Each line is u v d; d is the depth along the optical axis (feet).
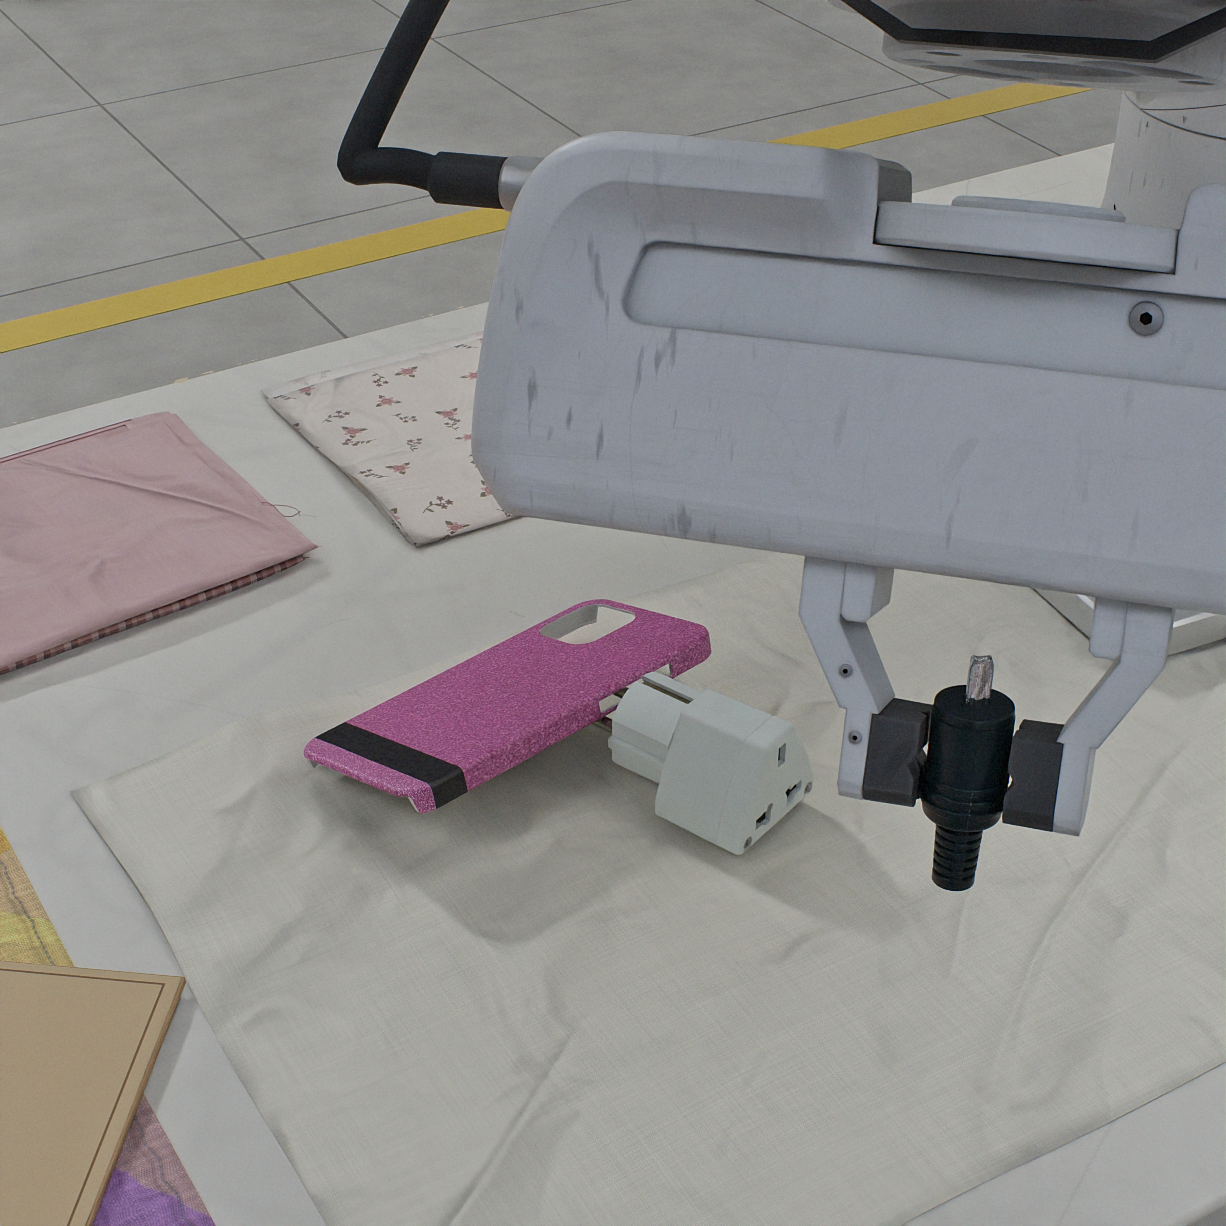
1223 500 1.193
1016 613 2.862
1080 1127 2.117
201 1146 2.098
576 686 2.542
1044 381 1.215
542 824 2.503
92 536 2.954
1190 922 2.362
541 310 1.289
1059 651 2.791
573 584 2.924
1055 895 2.402
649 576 2.940
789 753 2.431
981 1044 2.209
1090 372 1.214
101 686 2.728
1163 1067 2.184
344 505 3.093
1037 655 2.783
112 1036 2.192
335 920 2.363
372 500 3.092
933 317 1.237
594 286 1.285
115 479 3.083
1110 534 1.215
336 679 2.742
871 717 1.306
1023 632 2.826
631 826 2.499
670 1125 2.121
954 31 1.146
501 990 2.276
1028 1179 2.065
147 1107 2.136
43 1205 2.011
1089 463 1.213
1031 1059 2.191
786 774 2.444
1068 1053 2.198
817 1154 2.090
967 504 1.238
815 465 1.262
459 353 3.453
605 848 2.468
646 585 2.922
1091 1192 2.052
